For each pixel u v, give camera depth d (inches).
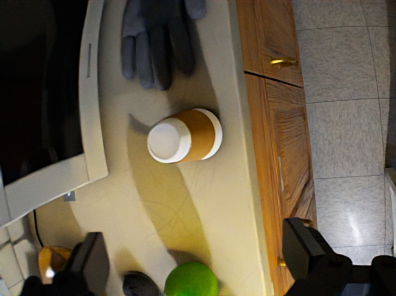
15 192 10.12
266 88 23.07
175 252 19.03
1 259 18.74
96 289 4.49
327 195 52.62
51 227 22.16
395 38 42.84
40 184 12.30
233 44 15.05
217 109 16.03
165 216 18.50
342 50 45.74
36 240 23.80
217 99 15.89
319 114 49.45
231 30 14.81
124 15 14.55
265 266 18.59
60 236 22.01
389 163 48.73
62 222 21.43
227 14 14.52
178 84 16.16
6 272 19.05
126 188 18.72
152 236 19.16
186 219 18.19
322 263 4.39
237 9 17.17
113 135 17.98
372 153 49.02
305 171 40.22
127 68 15.88
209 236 18.11
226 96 15.74
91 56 15.59
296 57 41.41
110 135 18.04
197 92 16.03
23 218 22.67
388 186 49.72
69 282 3.62
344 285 4.06
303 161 39.05
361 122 48.17
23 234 22.33
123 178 18.58
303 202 36.88
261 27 22.69
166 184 17.91
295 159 33.48
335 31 45.08
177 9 14.17
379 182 49.94
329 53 46.38
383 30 42.97
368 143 48.77
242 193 16.92
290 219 5.80
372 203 51.11
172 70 16.02
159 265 19.65
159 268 19.73
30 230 23.76
